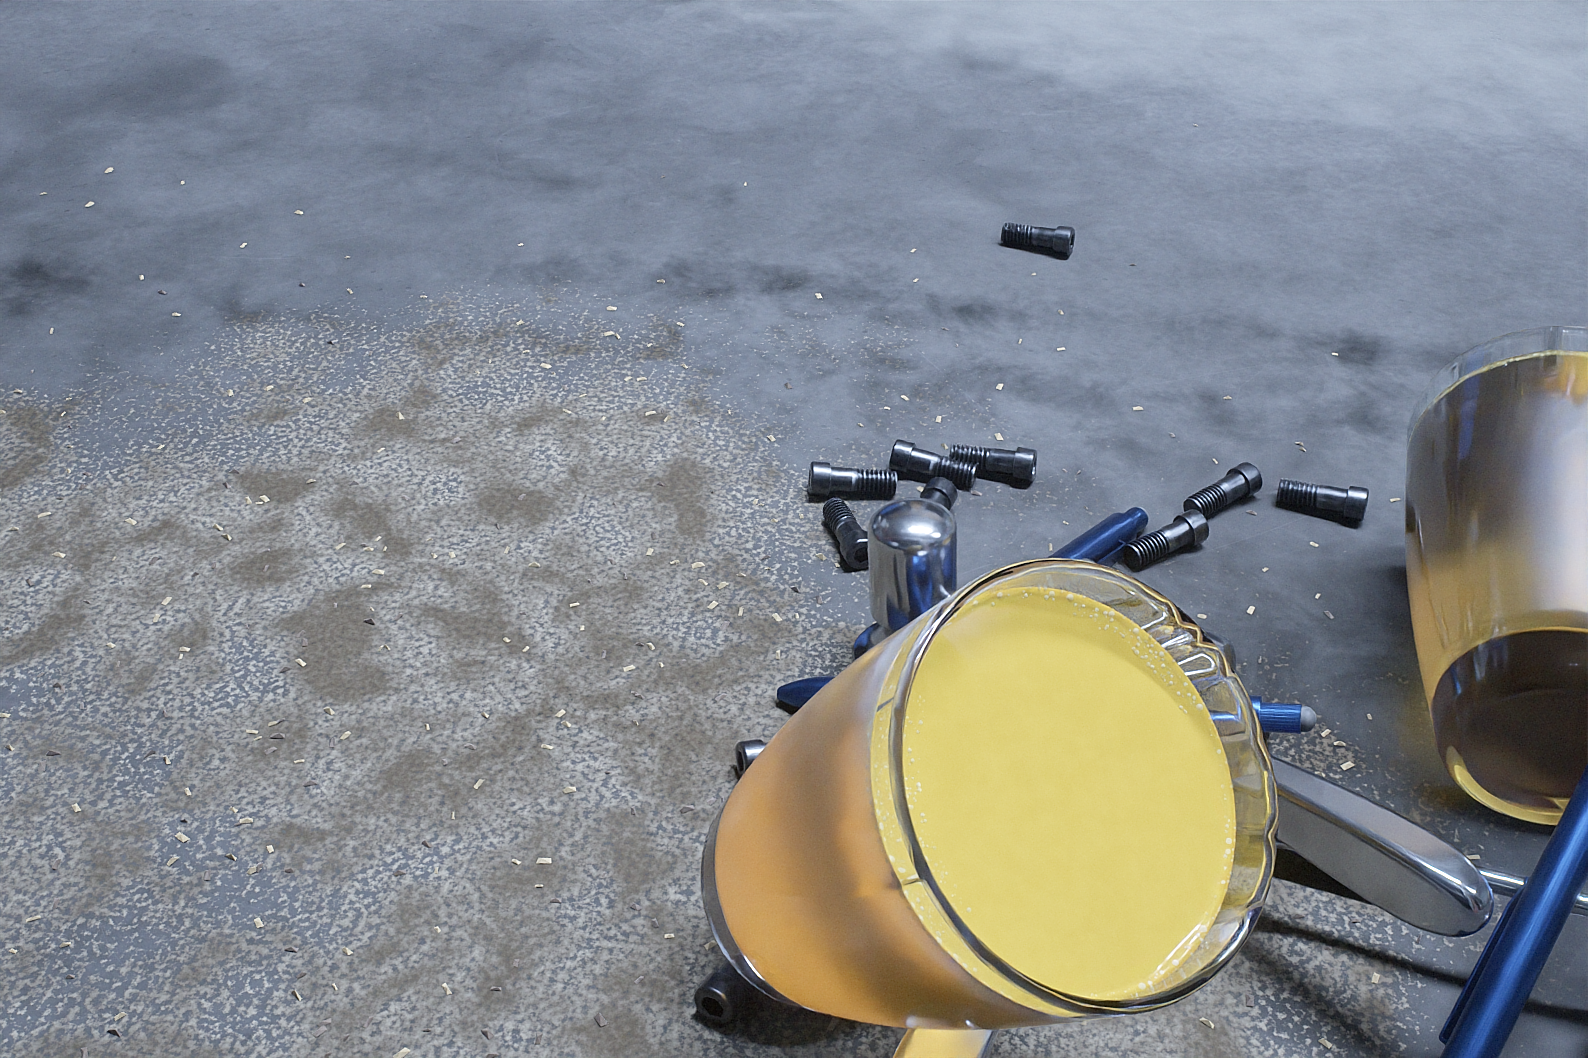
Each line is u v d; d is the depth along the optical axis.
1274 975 0.449
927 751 0.343
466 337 0.667
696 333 0.674
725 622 0.545
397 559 0.565
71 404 0.625
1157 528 0.589
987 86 0.852
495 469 0.603
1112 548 0.566
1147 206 0.763
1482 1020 0.412
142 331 0.663
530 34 0.882
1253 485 0.597
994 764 0.348
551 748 0.502
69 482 0.591
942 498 0.584
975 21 0.912
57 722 0.505
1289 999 0.443
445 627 0.541
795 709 0.518
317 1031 0.427
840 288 0.702
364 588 0.554
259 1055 0.422
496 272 0.704
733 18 0.905
